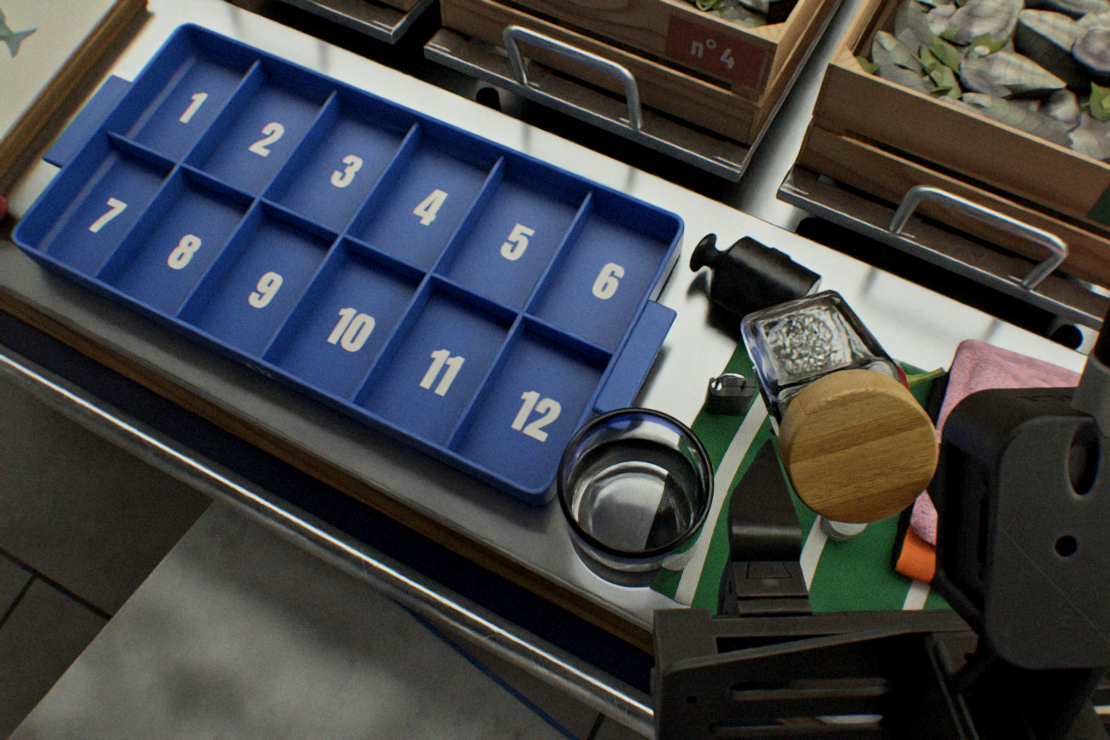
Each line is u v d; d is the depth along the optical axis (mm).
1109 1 734
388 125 748
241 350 645
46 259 679
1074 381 644
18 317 1403
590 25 705
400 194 725
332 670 763
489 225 711
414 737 742
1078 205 624
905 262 792
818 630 243
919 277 786
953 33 694
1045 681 187
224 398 669
